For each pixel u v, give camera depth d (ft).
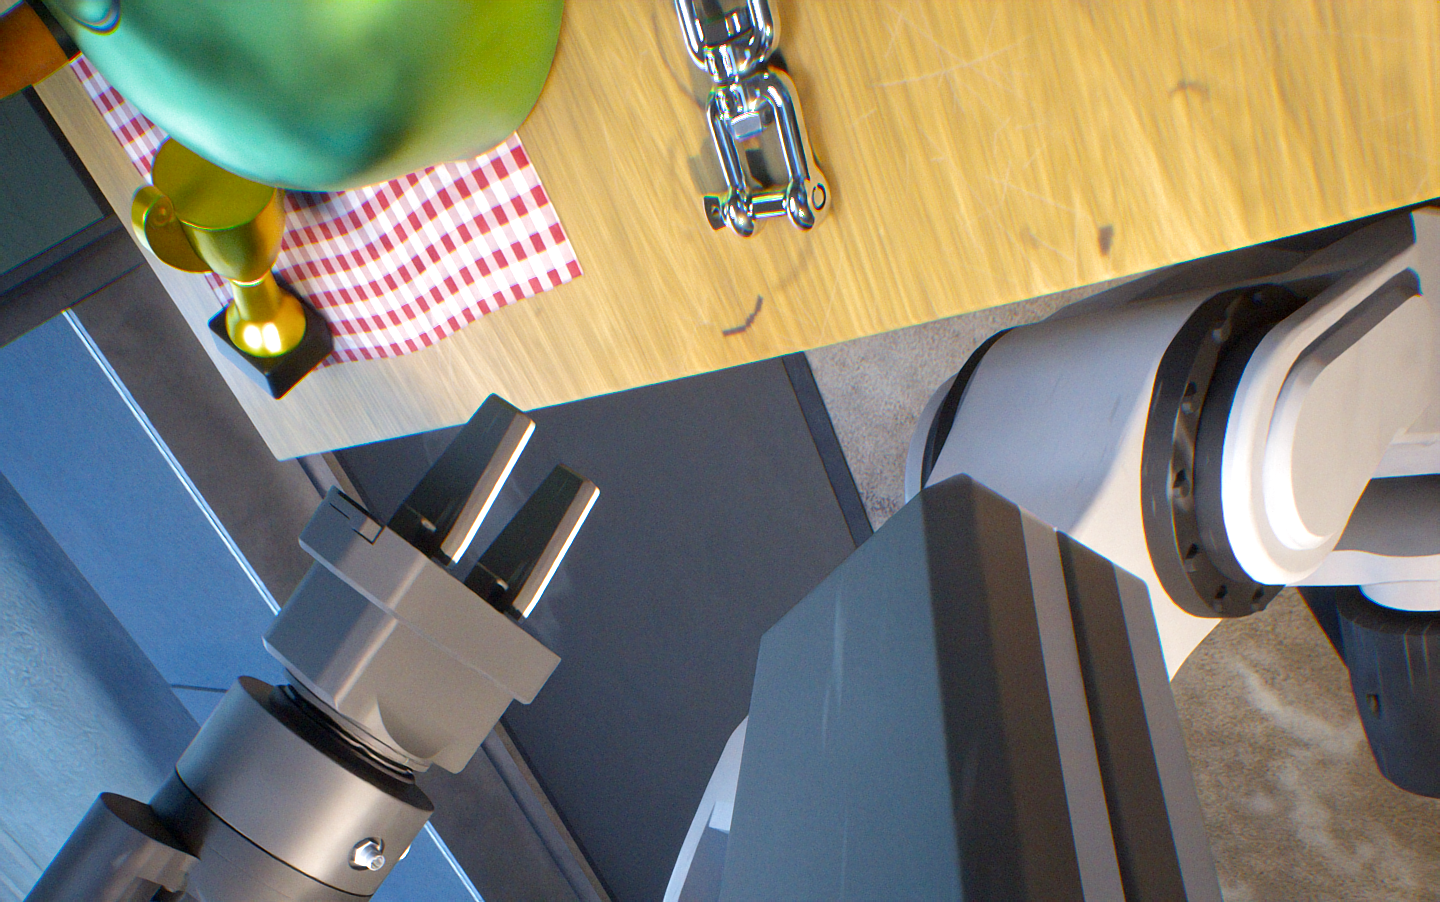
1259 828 5.353
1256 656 4.811
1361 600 3.212
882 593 0.267
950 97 1.496
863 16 1.501
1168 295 2.308
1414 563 2.966
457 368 2.423
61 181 7.247
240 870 1.611
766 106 1.603
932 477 2.152
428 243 2.239
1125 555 1.968
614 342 2.104
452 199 2.129
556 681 8.270
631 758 8.309
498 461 1.597
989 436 2.106
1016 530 0.267
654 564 6.758
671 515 6.401
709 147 1.745
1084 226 1.492
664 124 1.768
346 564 1.527
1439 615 3.052
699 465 6.029
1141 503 1.968
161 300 7.854
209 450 8.135
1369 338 1.985
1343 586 3.283
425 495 1.631
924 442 2.292
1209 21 1.294
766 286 1.833
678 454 6.073
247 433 8.261
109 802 1.583
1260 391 1.886
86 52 1.797
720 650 6.884
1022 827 0.217
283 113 1.705
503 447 1.595
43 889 1.578
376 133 1.748
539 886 10.134
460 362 2.404
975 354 2.222
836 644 0.276
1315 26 1.247
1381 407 2.049
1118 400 1.962
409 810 1.676
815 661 0.282
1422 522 3.036
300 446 3.012
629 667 7.587
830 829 0.253
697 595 6.694
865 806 0.245
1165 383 1.927
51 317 7.519
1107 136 1.415
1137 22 1.332
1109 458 1.928
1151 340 1.972
